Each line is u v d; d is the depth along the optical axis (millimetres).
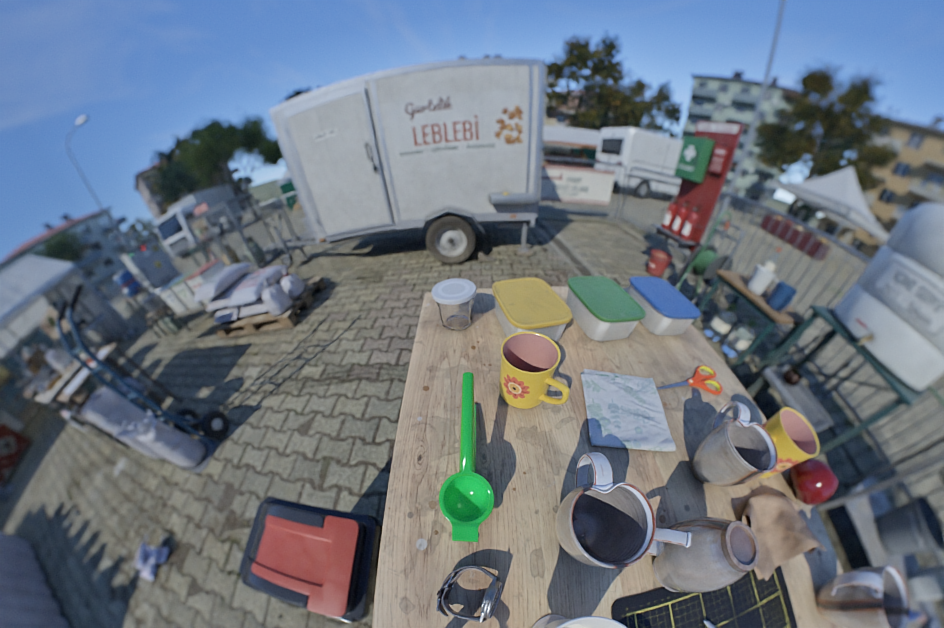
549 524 256
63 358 733
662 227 1973
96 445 1064
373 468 1063
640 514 181
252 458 1096
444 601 194
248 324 1912
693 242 1717
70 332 2533
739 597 136
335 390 1417
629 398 364
